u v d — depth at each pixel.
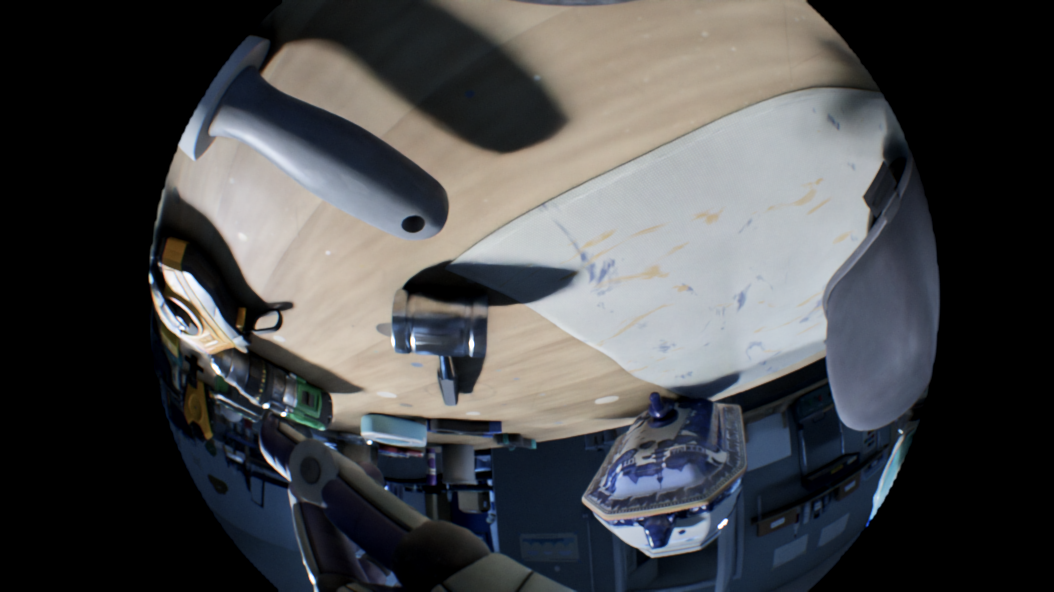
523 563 2.503
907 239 0.084
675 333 0.313
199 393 0.446
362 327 0.266
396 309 0.202
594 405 0.512
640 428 0.490
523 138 0.139
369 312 0.247
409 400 0.445
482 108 0.124
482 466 4.938
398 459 2.409
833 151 0.129
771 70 0.099
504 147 0.142
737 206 0.176
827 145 0.127
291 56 0.077
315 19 0.066
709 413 0.469
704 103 0.122
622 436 0.590
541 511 2.680
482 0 0.082
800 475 1.695
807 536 1.345
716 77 0.109
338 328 0.266
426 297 0.211
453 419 0.541
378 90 0.108
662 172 0.156
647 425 0.484
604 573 2.132
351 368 0.343
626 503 0.375
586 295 0.246
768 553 1.500
